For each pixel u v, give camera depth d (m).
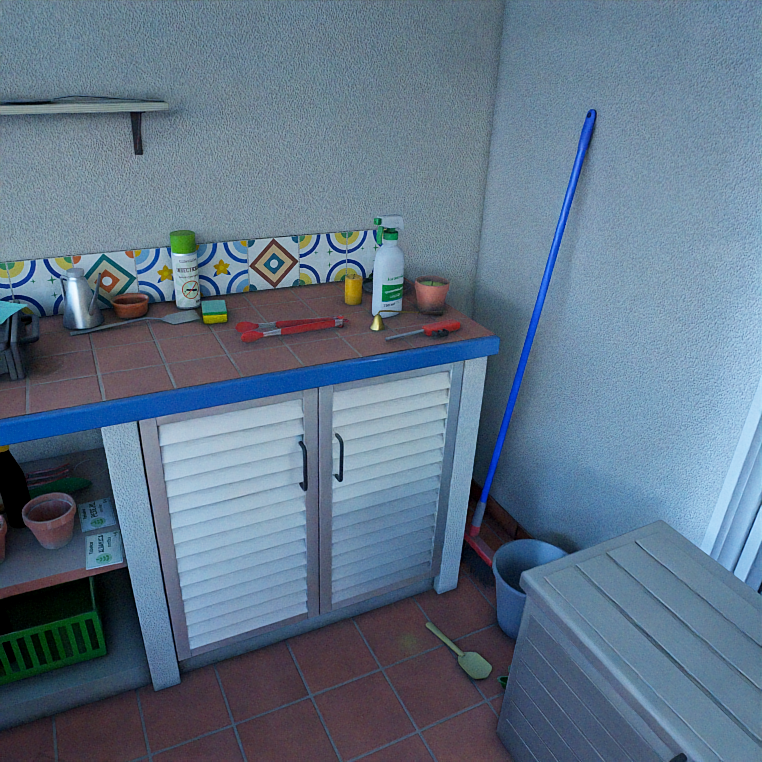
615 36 1.477
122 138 1.516
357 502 1.674
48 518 1.485
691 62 1.313
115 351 1.437
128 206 1.590
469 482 1.826
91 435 1.805
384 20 1.672
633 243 1.548
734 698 1.049
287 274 1.858
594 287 1.692
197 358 1.422
